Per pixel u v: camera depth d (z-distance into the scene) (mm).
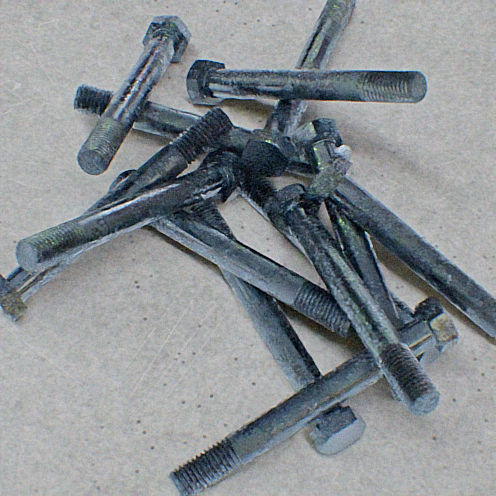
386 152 698
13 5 739
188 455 606
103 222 596
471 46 738
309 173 672
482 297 624
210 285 653
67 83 713
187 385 624
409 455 611
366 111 711
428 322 593
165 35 702
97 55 724
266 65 725
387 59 730
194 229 638
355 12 747
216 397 622
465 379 632
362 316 582
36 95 708
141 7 742
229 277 642
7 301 620
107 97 672
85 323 639
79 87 673
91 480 598
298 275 619
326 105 712
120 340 635
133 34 732
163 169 641
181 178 642
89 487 596
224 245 631
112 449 606
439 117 711
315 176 650
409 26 743
